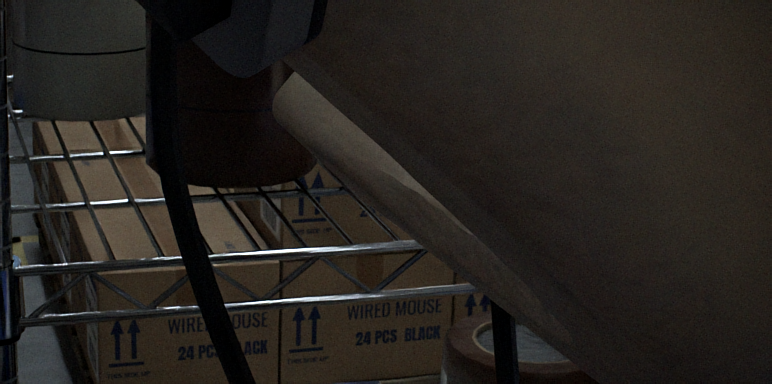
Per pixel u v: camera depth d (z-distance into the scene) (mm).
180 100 959
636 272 145
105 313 844
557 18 131
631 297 148
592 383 1247
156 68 408
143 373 2801
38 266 825
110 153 1054
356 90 144
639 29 134
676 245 142
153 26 405
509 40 131
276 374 2880
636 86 135
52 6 1089
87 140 3555
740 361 154
